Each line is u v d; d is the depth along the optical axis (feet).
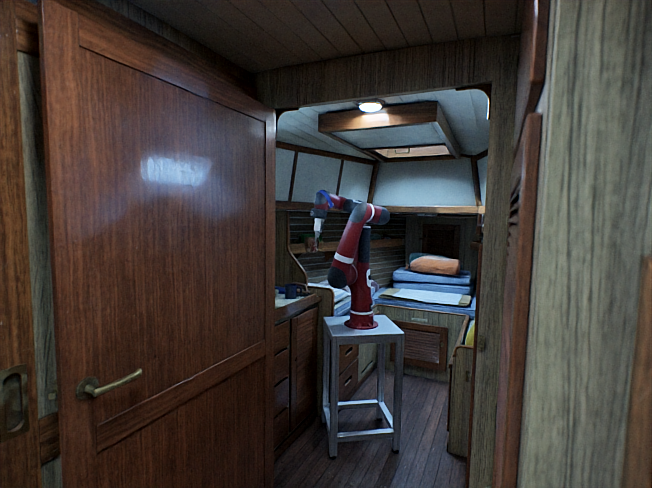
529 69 1.407
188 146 3.180
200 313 3.418
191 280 3.295
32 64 2.339
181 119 3.096
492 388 3.554
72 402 2.399
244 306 4.015
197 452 3.483
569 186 1.134
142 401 2.898
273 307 4.520
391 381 9.965
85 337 2.452
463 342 7.936
